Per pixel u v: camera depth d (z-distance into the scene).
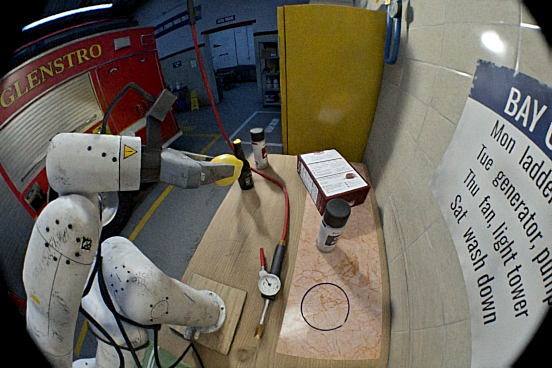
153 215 1.683
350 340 0.280
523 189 0.064
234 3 2.883
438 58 0.225
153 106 0.165
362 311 0.336
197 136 3.243
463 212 0.184
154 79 1.632
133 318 0.116
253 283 0.423
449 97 0.221
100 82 0.918
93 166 0.112
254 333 0.314
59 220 0.058
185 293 0.229
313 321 0.334
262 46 3.682
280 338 0.303
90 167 0.109
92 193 0.128
